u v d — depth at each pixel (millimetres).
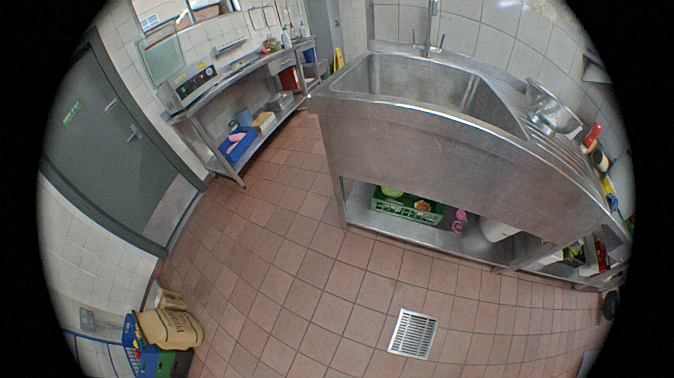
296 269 996
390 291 853
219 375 605
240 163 1306
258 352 722
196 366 613
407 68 600
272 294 923
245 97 1665
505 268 621
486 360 470
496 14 198
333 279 938
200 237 1220
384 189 879
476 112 500
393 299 826
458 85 539
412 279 866
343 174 560
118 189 619
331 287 914
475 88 487
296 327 804
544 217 254
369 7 457
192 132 1196
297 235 1121
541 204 240
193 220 1343
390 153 404
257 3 1044
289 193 1324
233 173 1238
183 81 636
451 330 654
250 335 783
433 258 905
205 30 779
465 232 758
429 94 653
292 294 914
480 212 407
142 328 365
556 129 171
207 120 1314
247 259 1067
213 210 1364
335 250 1032
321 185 1322
